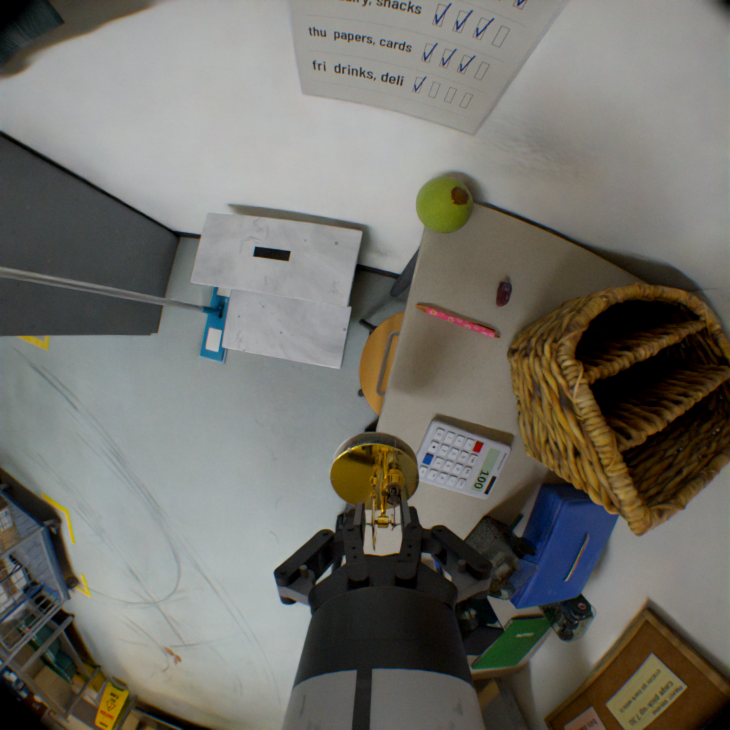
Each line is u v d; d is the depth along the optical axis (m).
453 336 0.430
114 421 1.103
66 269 0.551
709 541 0.258
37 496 1.074
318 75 0.235
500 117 0.248
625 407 0.310
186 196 0.641
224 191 0.595
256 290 0.639
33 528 0.914
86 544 1.117
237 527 1.172
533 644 0.482
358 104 0.280
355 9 0.146
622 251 0.420
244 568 1.186
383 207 0.563
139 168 0.476
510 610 0.477
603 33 0.103
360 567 0.142
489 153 0.316
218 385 1.132
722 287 0.339
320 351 0.905
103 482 1.112
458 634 0.093
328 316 0.900
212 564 1.175
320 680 0.063
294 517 1.186
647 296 0.335
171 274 1.089
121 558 1.139
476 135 0.290
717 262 0.289
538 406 0.361
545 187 0.345
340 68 0.222
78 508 1.105
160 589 1.165
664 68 0.099
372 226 0.681
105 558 1.131
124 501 1.126
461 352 0.433
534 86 0.189
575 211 0.371
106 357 1.084
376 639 0.078
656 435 0.321
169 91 0.250
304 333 0.898
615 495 0.225
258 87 0.259
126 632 1.166
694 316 0.324
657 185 0.233
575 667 0.374
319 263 0.645
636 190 0.263
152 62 0.191
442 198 0.334
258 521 1.176
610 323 0.433
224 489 1.158
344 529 0.193
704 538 0.271
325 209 0.631
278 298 0.886
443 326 0.429
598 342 0.396
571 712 0.283
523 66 0.171
